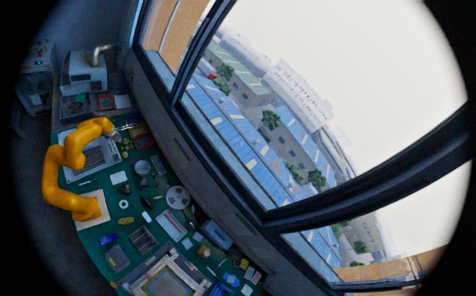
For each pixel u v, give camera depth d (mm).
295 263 575
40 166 476
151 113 876
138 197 642
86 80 597
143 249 474
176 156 830
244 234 721
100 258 309
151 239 522
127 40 682
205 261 641
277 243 592
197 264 601
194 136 707
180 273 478
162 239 586
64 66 449
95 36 786
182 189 865
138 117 918
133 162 729
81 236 302
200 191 811
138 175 718
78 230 303
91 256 284
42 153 526
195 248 666
